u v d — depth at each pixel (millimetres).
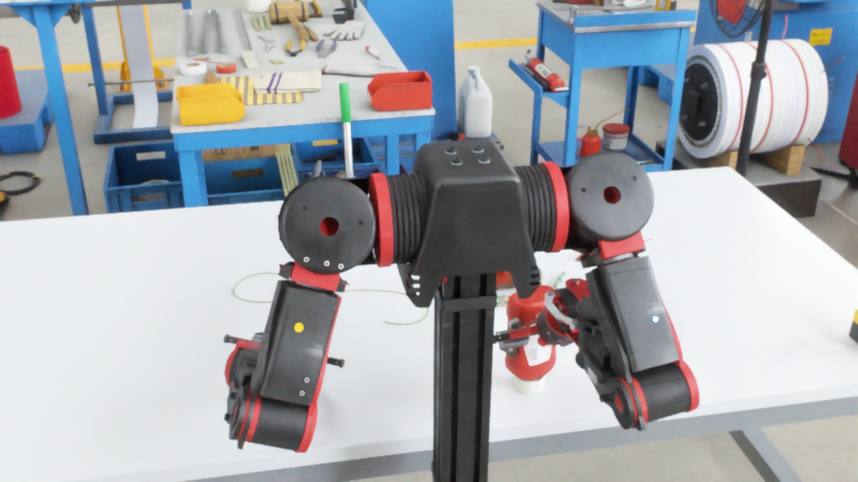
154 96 4778
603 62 3276
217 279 1714
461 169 949
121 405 1376
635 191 994
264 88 2538
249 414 951
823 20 4079
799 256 1807
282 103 2455
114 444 1298
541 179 984
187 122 2289
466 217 949
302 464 1298
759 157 3773
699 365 1476
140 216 1951
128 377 1439
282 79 2619
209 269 1748
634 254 1044
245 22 3222
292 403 978
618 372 1001
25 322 1579
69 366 1465
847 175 4012
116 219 1938
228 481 1299
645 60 3310
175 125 2301
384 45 2967
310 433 972
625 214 987
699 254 1812
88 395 1398
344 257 943
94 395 1398
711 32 4453
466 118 4104
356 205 942
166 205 3322
